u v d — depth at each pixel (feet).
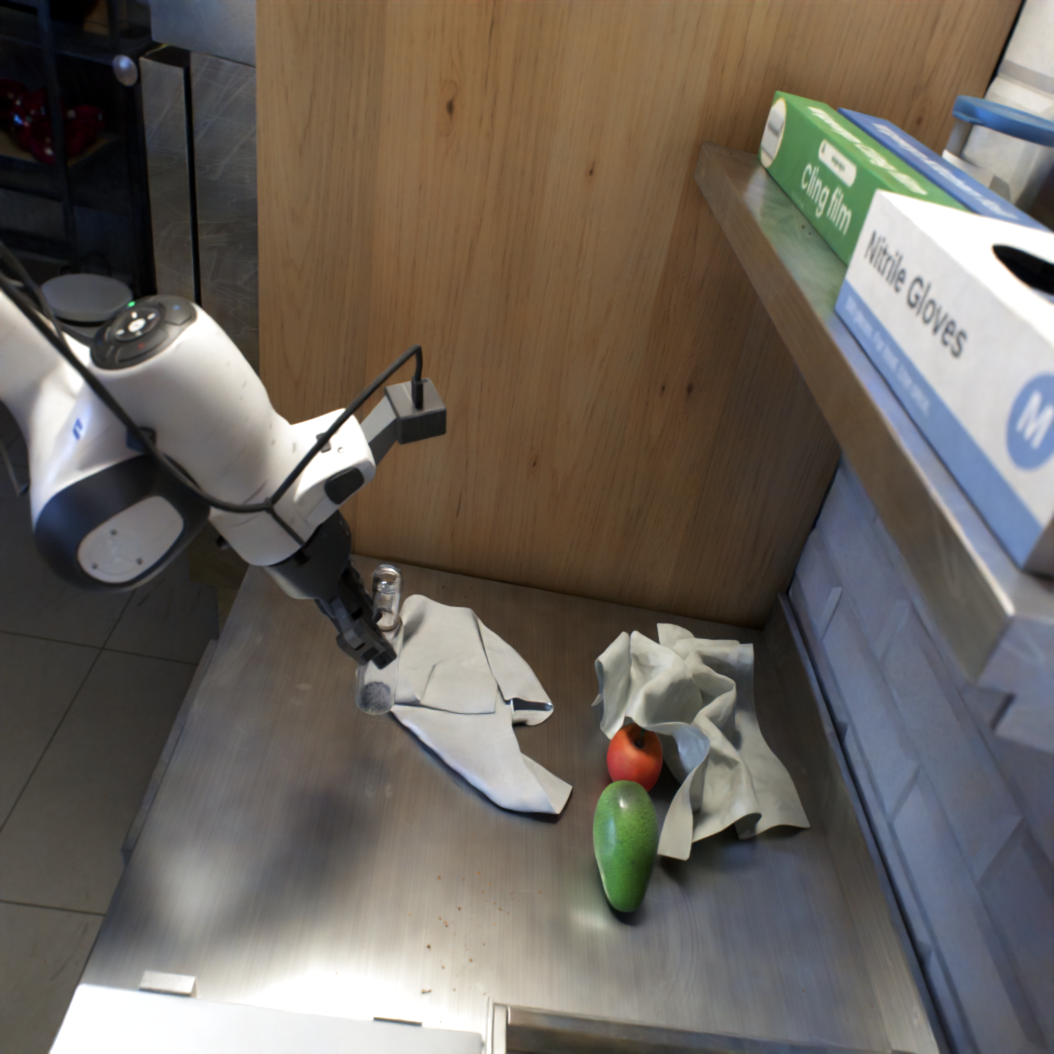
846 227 1.826
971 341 1.120
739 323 2.894
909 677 2.530
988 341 1.083
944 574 1.028
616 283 2.821
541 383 3.010
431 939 2.245
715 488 3.238
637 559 3.413
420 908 2.304
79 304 7.604
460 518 3.310
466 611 3.198
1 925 4.897
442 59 2.473
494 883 2.410
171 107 2.616
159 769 2.609
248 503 1.880
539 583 3.476
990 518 1.034
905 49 2.461
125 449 1.681
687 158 2.617
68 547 1.678
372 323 2.894
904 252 1.327
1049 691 0.956
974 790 2.170
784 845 2.742
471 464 3.183
